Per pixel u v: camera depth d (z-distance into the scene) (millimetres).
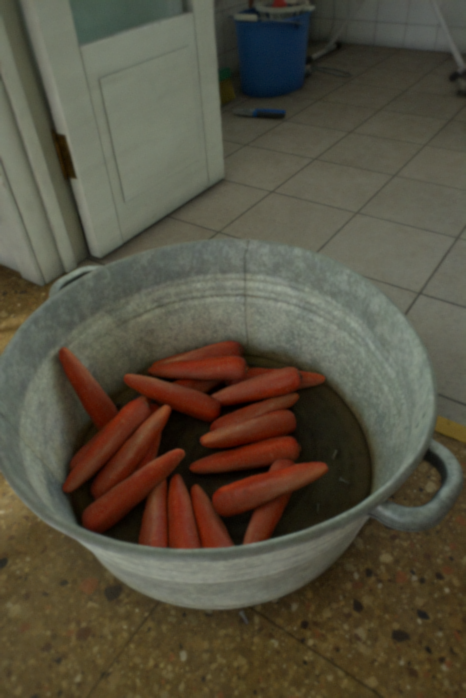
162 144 1210
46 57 903
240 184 1449
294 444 721
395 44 2484
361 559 640
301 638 577
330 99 1959
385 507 469
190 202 1382
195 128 1288
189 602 594
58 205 1067
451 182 1393
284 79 1985
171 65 1146
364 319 728
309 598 608
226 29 2130
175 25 1119
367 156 1548
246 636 581
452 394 832
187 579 513
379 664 554
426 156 1527
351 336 769
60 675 561
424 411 552
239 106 1952
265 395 794
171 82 1164
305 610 599
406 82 2069
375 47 2508
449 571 623
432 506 466
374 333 711
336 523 446
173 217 1324
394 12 2409
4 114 915
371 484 709
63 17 898
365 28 2518
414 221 1248
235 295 864
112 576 639
